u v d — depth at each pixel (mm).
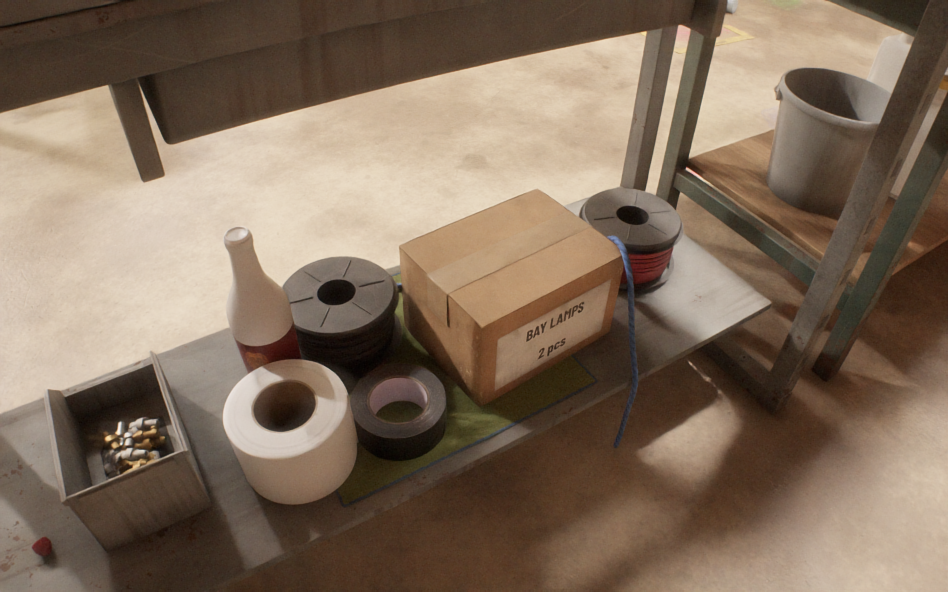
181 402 935
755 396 1243
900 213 1020
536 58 2370
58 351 1277
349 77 481
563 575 985
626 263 941
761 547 1019
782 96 1270
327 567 982
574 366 1010
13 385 1208
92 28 328
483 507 1069
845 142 1193
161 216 1619
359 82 488
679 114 1378
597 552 1014
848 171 1243
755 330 1383
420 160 1830
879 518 1055
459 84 2189
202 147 1866
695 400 1241
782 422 1205
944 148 920
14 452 855
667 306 1114
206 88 427
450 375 984
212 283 1442
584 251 956
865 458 1145
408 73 506
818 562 998
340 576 972
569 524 1049
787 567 993
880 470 1126
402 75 504
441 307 912
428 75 517
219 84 430
